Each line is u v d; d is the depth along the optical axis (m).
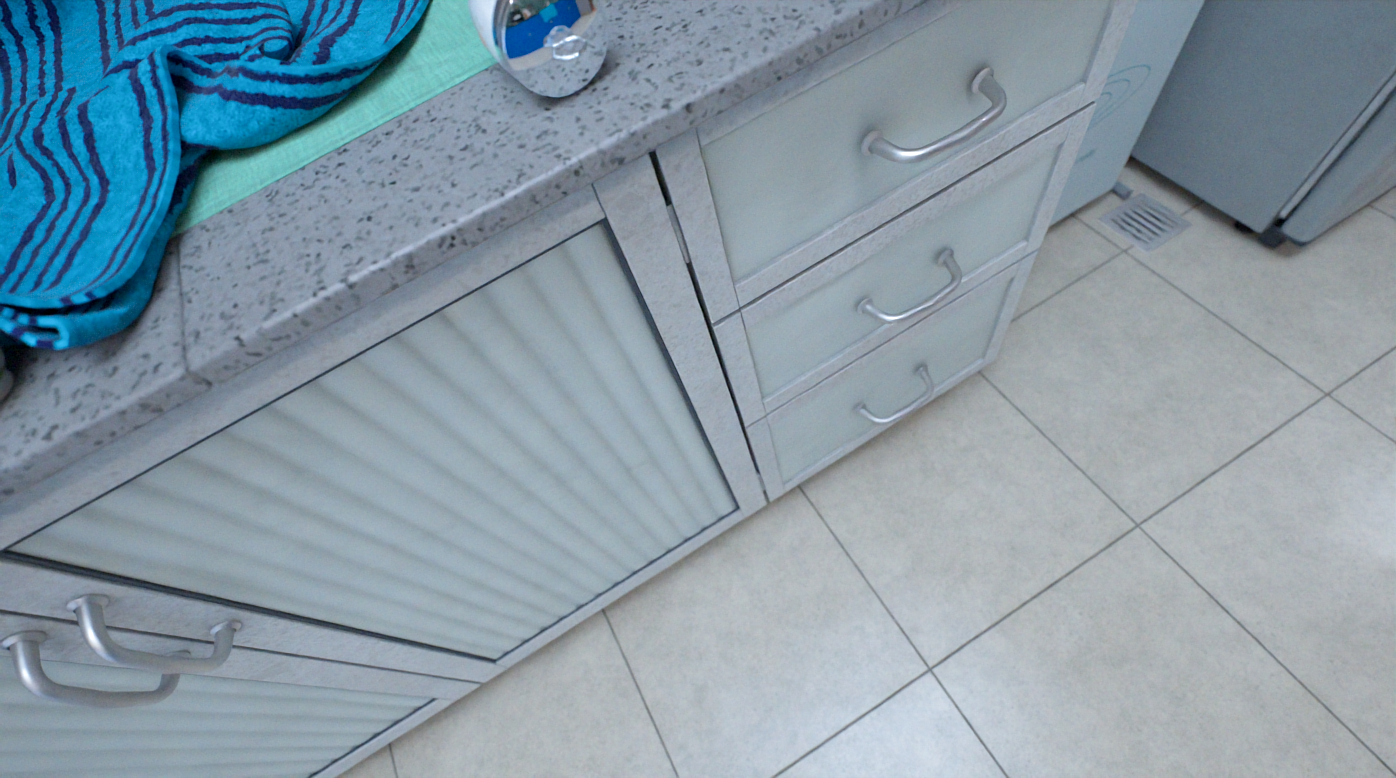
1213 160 1.112
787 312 0.612
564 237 0.403
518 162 0.341
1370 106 0.889
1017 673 0.880
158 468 0.382
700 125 0.393
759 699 0.925
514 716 0.977
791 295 0.584
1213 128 1.083
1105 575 0.922
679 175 0.413
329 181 0.366
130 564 0.426
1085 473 1.000
